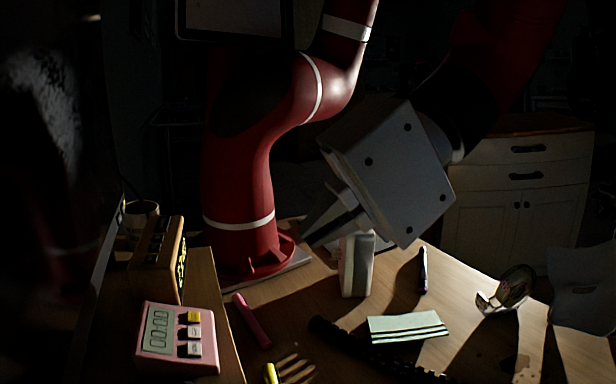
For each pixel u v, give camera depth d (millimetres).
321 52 548
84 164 178
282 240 526
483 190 1086
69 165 151
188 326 197
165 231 310
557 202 890
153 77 1970
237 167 441
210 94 502
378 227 226
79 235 138
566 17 2477
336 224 223
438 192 217
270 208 494
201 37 452
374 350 248
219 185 450
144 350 155
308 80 455
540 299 724
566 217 850
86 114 203
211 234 469
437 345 234
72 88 178
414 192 212
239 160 439
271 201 501
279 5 598
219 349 191
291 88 434
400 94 2363
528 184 978
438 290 343
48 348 61
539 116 1247
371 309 335
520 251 951
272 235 490
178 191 2524
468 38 247
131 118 1074
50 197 115
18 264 70
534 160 974
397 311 320
